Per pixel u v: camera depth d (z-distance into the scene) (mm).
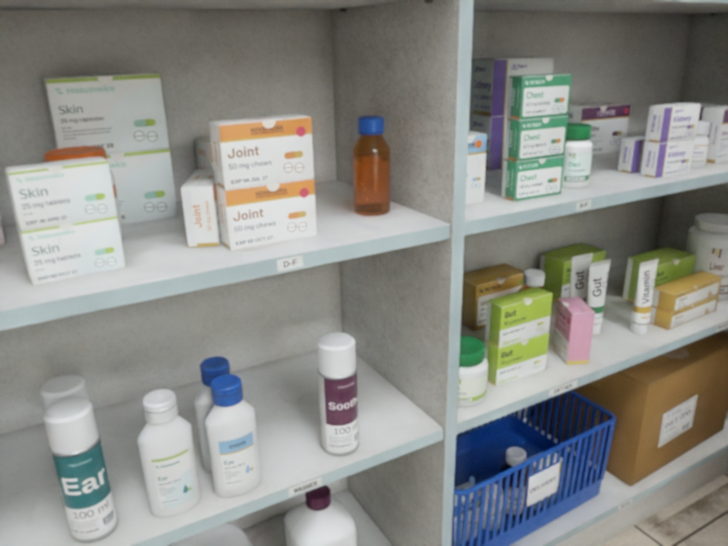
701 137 962
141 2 620
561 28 1073
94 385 854
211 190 623
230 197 612
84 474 602
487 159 983
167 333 885
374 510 1063
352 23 813
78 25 714
